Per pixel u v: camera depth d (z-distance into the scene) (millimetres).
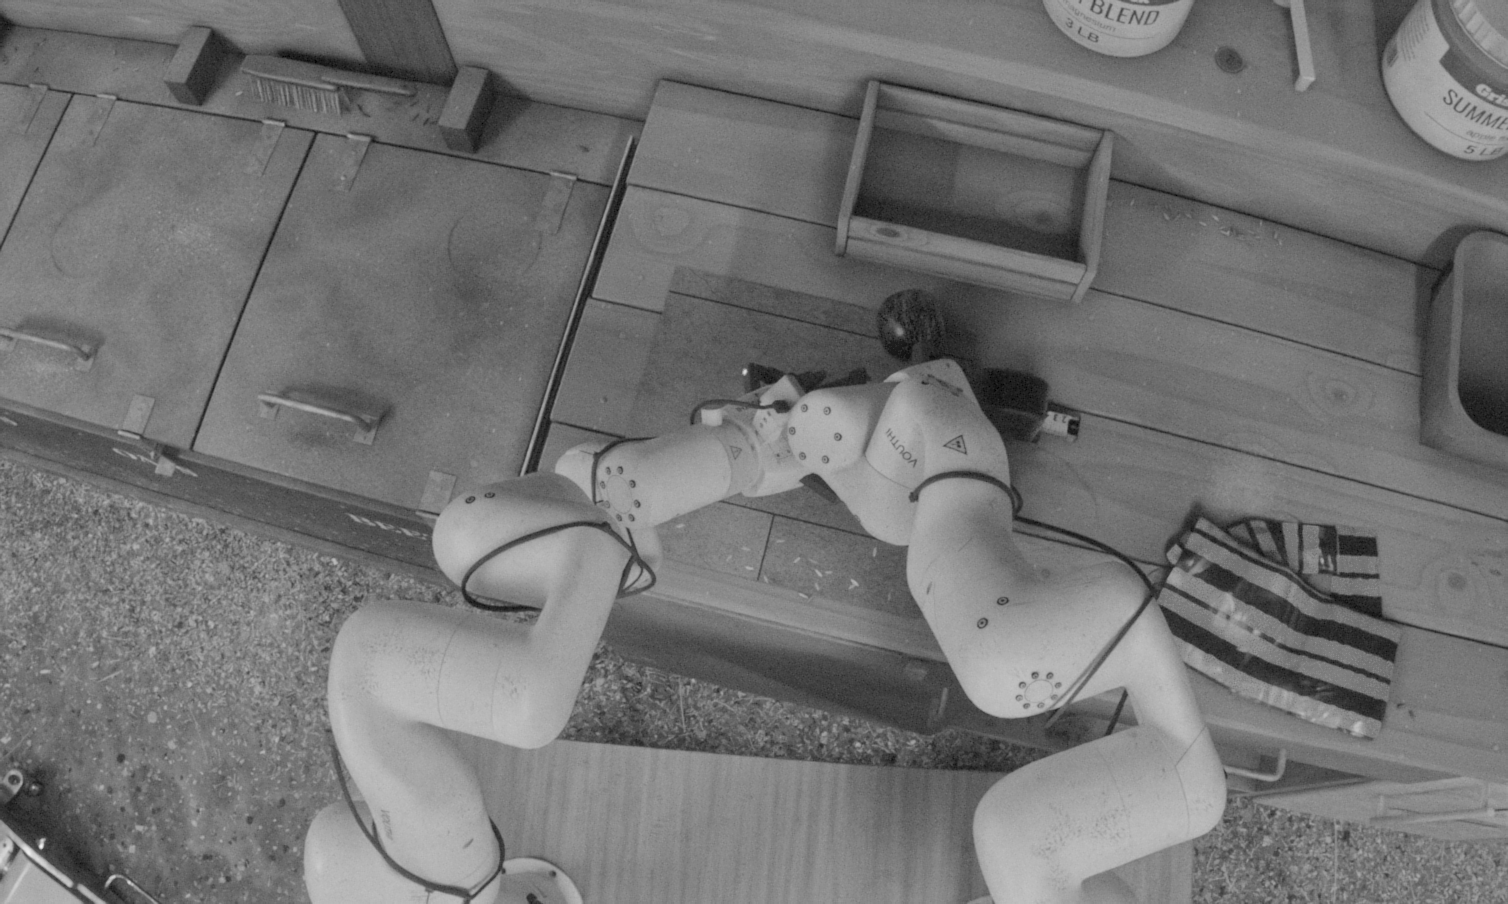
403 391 1551
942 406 994
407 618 872
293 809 2158
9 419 1862
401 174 1641
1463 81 870
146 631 2250
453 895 922
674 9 1014
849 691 1795
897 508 1046
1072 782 788
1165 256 1473
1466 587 1355
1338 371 1432
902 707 1826
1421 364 1435
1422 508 1383
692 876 1309
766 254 1473
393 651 857
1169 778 783
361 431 1535
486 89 1624
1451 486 1390
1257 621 1311
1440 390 1346
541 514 926
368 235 1615
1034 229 1471
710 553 1369
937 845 1317
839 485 1077
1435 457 1401
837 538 1373
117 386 1556
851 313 1449
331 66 1696
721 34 1431
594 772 1340
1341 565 1359
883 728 2202
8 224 1631
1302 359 1436
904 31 981
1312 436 1408
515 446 1530
